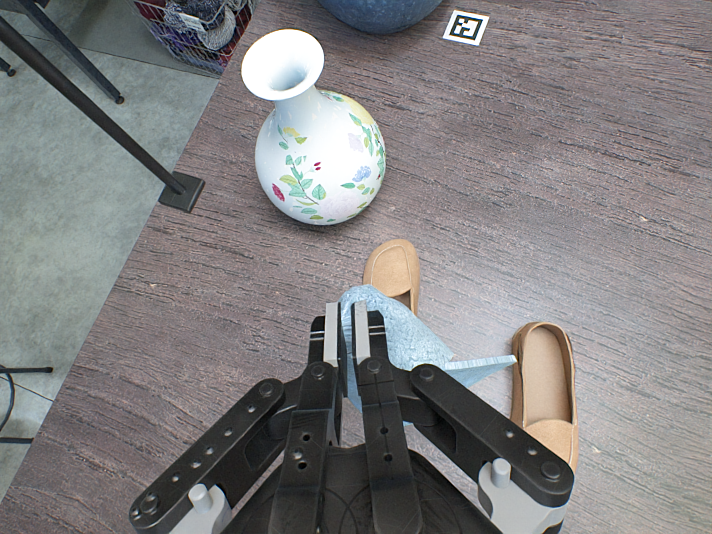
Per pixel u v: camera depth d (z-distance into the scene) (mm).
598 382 591
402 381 164
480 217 681
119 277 733
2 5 1587
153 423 654
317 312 671
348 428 616
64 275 1804
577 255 644
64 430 669
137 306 713
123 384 678
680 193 651
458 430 144
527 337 564
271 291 690
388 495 117
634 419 573
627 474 556
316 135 535
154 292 716
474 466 145
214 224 738
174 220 751
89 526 623
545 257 650
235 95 812
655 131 684
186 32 1832
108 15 2209
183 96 1995
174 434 645
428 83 764
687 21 733
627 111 700
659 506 542
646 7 752
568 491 121
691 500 539
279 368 653
